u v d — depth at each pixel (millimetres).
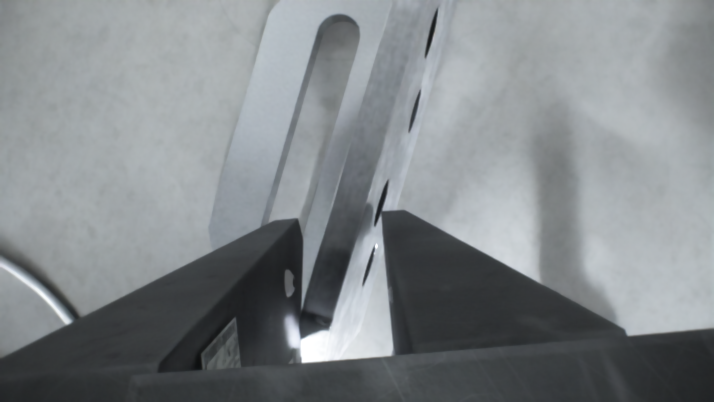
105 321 60
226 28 216
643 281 190
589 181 193
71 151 226
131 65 223
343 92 208
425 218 202
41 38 230
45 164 228
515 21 198
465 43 201
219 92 216
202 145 217
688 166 188
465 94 201
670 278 188
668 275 188
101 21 225
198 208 217
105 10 225
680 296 187
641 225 190
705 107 187
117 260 222
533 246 196
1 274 231
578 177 194
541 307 53
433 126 202
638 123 191
